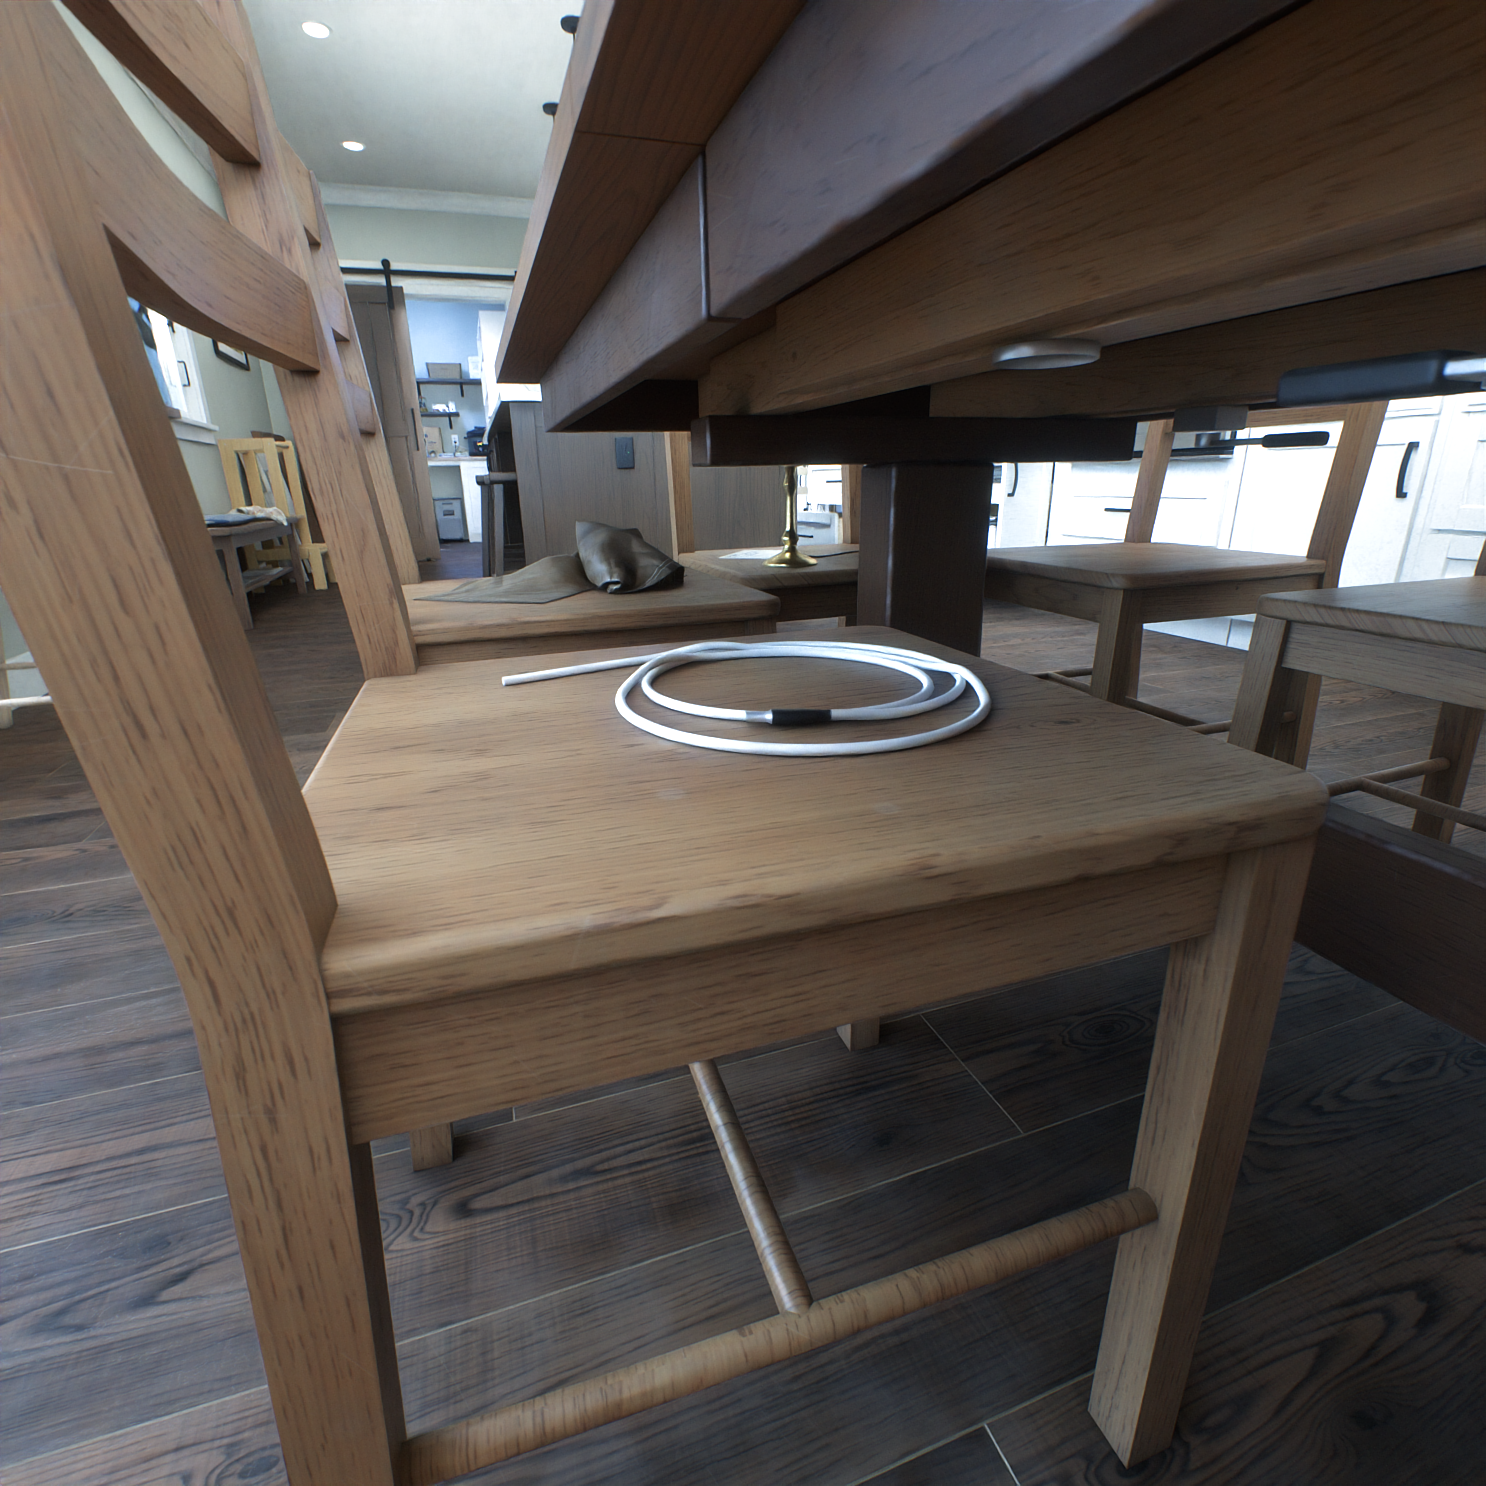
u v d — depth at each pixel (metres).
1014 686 0.479
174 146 4.305
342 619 3.617
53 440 0.159
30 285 0.150
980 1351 0.525
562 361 0.870
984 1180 0.656
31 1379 0.515
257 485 4.816
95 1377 0.517
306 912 0.210
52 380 0.156
